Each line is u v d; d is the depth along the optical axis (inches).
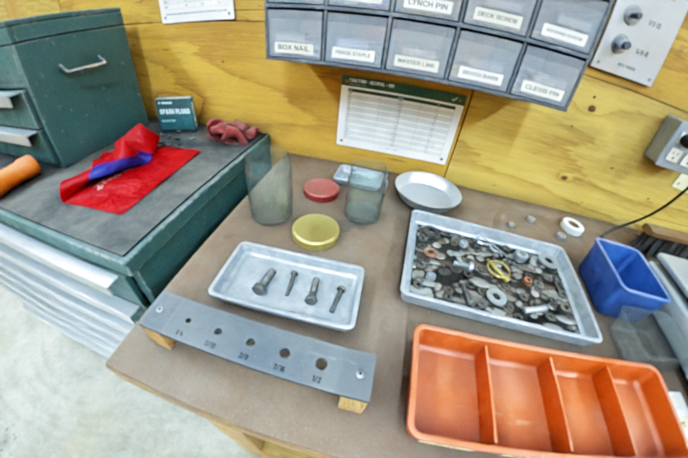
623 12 14.36
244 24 22.15
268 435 9.92
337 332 13.85
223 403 10.66
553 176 23.80
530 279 16.56
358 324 14.31
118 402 36.59
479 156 24.69
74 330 28.33
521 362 12.60
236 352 10.63
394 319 14.70
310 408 10.91
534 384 11.89
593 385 11.71
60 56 17.24
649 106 17.58
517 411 10.91
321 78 23.84
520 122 21.83
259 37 22.64
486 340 12.29
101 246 14.17
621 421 9.37
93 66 19.56
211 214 21.50
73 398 35.38
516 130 22.33
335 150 28.06
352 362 10.78
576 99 19.33
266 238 18.80
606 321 15.08
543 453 8.41
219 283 14.81
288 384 11.61
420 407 11.07
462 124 23.49
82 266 15.22
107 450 31.13
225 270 15.32
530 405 11.10
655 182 20.90
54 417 32.48
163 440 33.85
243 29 22.45
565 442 8.97
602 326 14.78
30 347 39.77
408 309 15.27
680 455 7.80
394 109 23.93
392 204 23.29
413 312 15.13
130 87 24.81
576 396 11.32
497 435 10.13
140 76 27.50
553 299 15.96
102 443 31.66
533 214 24.20
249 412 10.52
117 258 13.84
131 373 10.97
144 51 25.51
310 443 9.84
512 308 15.34
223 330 11.32
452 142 24.57
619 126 19.36
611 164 21.43
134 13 23.06
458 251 19.01
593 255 17.17
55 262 15.13
